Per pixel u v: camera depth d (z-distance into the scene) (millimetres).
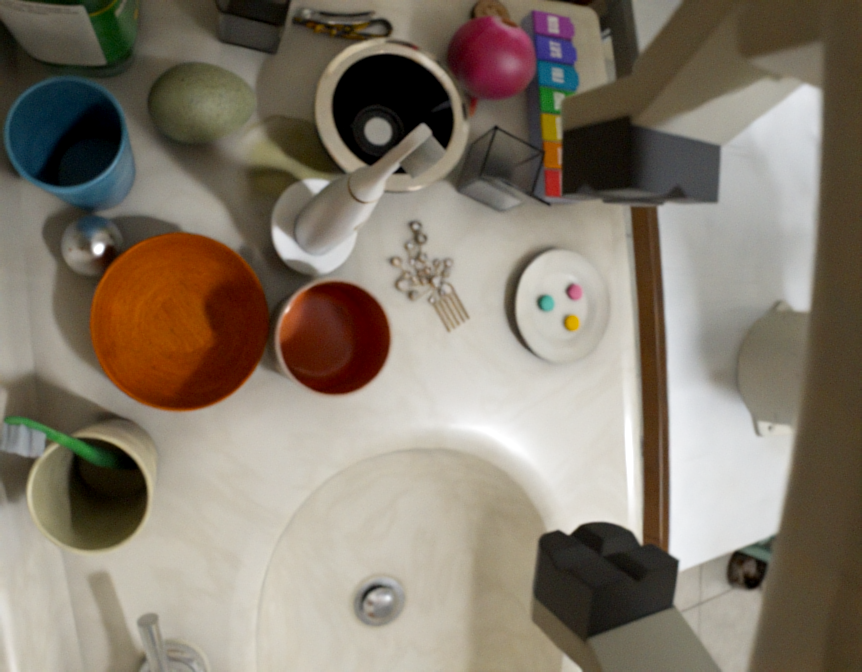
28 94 300
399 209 481
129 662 403
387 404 478
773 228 731
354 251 468
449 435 499
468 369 504
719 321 691
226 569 431
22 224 378
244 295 410
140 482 406
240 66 433
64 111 341
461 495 618
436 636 646
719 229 691
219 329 421
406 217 483
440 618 648
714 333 688
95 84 312
